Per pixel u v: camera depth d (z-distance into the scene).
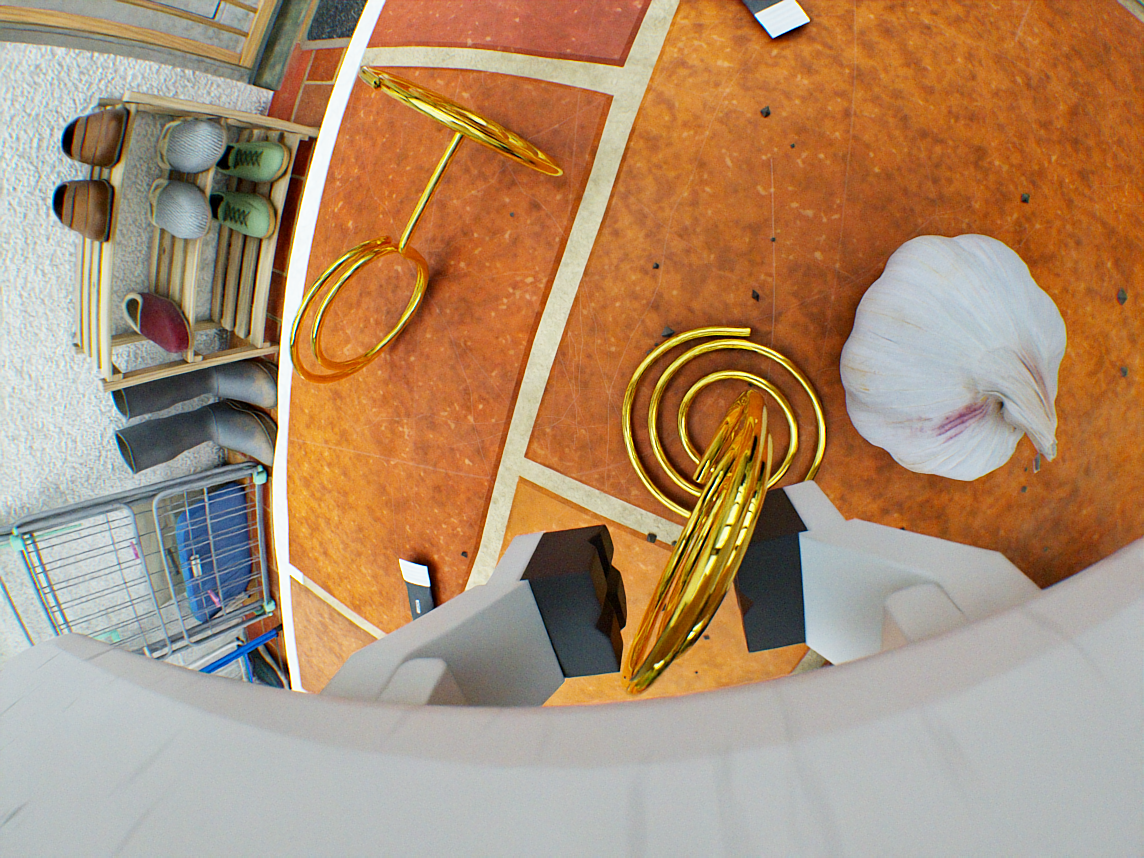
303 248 0.150
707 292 0.116
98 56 0.400
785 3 0.087
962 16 0.075
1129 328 0.080
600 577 0.063
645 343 0.123
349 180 0.137
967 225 0.092
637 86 0.108
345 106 0.132
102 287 0.518
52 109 0.368
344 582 0.184
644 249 0.117
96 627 0.758
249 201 0.791
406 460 0.155
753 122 0.102
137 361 0.798
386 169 0.132
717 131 0.105
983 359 0.062
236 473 1.007
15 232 0.400
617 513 0.138
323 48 0.780
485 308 0.134
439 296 0.137
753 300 0.113
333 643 0.201
